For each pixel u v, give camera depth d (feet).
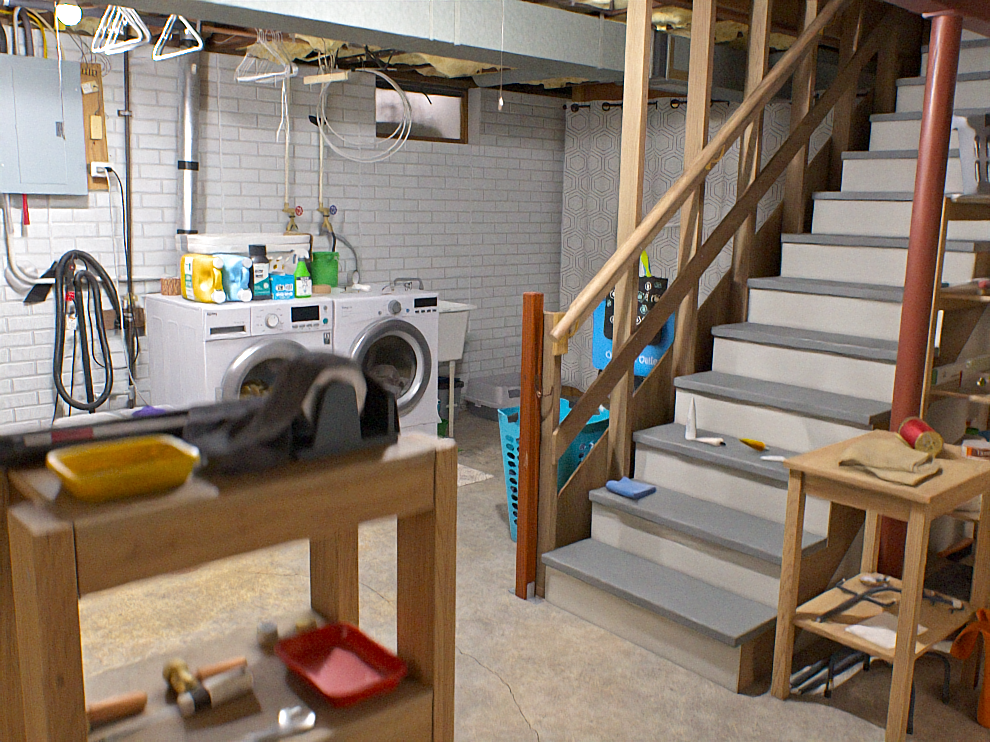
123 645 9.907
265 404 3.692
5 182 13.786
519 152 21.201
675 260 20.009
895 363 10.901
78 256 14.851
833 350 11.394
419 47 11.572
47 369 14.946
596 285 10.531
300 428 3.832
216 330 13.886
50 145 14.119
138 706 3.781
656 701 9.009
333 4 9.998
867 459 8.470
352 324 15.412
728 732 8.504
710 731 8.514
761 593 9.794
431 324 16.562
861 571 10.139
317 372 3.569
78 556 2.878
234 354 14.040
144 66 15.247
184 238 14.975
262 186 17.004
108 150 15.065
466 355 21.055
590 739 8.348
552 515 11.084
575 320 10.347
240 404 4.220
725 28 13.813
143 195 15.560
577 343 22.545
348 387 3.677
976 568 9.196
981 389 10.306
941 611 9.147
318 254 16.753
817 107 13.614
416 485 3.771
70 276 14.629
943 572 11.246
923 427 8.919
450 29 11.110
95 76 14.683
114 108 15.028
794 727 8.608
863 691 9.275
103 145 14.936
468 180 20.304
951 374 10.821
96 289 14.947
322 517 3.480
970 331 11.891
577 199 21.991
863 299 11.958
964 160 9.940
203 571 11.898
